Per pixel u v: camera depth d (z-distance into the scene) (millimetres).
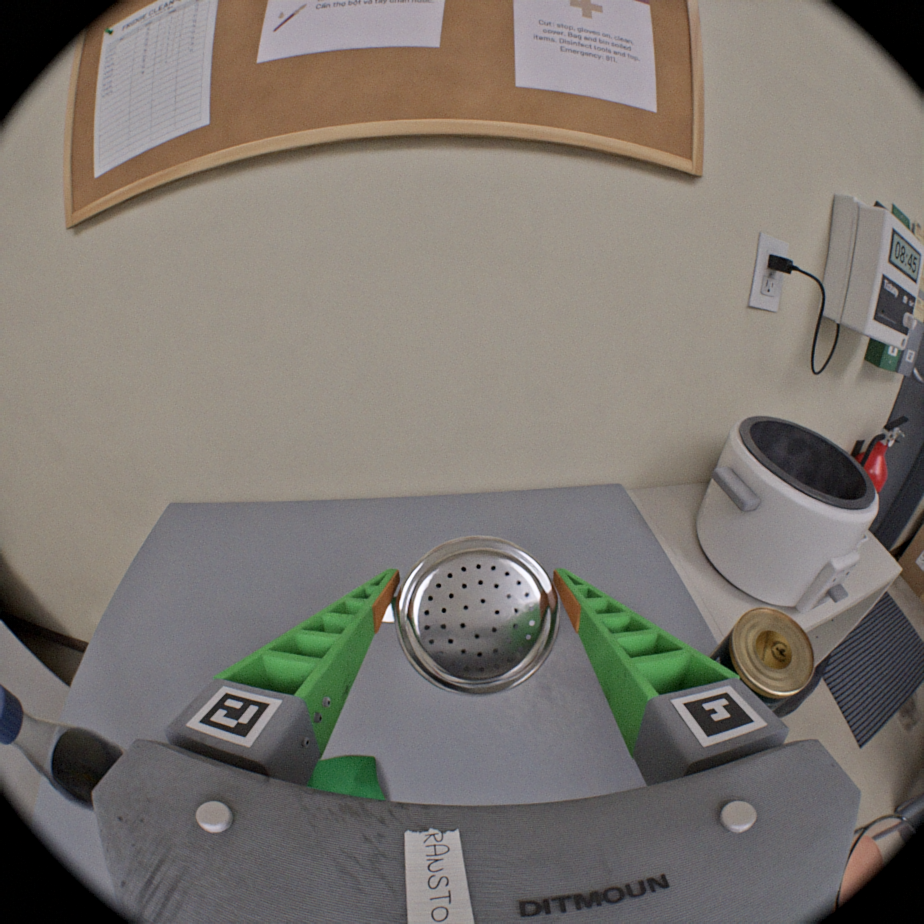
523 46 247
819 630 565
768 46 209
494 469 553
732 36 213
